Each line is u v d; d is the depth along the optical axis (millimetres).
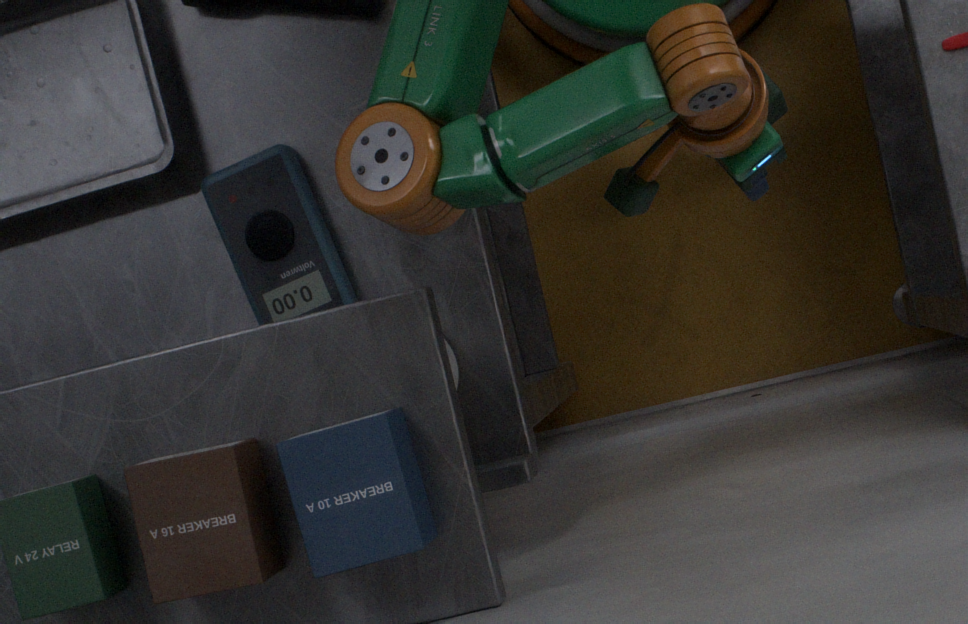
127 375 1219
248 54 1554
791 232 2488
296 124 1564
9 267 1566
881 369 2374
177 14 1547
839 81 2466
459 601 1249
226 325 1582
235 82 1557
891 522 1232
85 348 1578
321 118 1564
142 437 1225
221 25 1550
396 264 1583
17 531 1179
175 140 1560
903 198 2272
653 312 2492
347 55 1559
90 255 1568
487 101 2193
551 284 2480
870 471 1522
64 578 1184
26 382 1578
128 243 1569
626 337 2494
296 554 1240
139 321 1577
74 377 1217
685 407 2487
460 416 1251
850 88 2468
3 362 1575
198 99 1557
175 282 1575
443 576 1246
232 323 1582
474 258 1586
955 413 1819
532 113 1125
